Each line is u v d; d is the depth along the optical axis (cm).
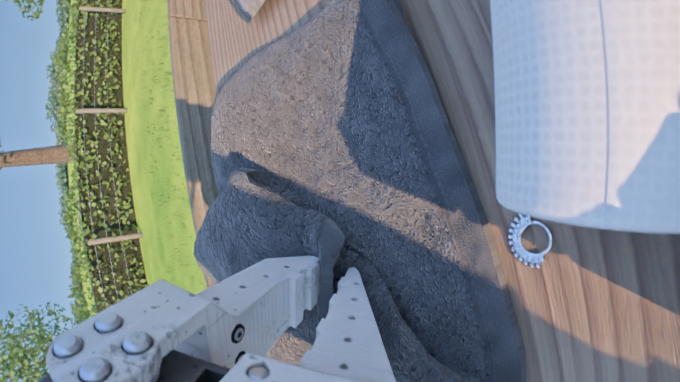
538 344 9.1
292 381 6.1
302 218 13.0
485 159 9.9
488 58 9.5
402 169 11.3
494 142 9.7
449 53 10.4
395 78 11.0
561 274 8.5
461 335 10.5
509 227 9.6
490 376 9.5
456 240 10.4
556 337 8.7
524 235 9.3
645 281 6.9
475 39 9.7
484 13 9.3
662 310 6.6
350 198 13.3
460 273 10.4
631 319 7.2
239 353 9.0
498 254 9.9
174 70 30.4
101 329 6.1
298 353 14.0
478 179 10.2
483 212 10.0
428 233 11.1
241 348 9.1
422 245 11.3
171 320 6.8
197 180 29.5
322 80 12.8
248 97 15.5
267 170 16.2
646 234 6.9
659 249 6.6
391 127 11.3
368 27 10.8
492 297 9.6
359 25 11.0
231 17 21.0
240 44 20.3
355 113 12.4
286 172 15.6
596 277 7.8
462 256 10.3
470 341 10.3
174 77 30.4
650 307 6.8
